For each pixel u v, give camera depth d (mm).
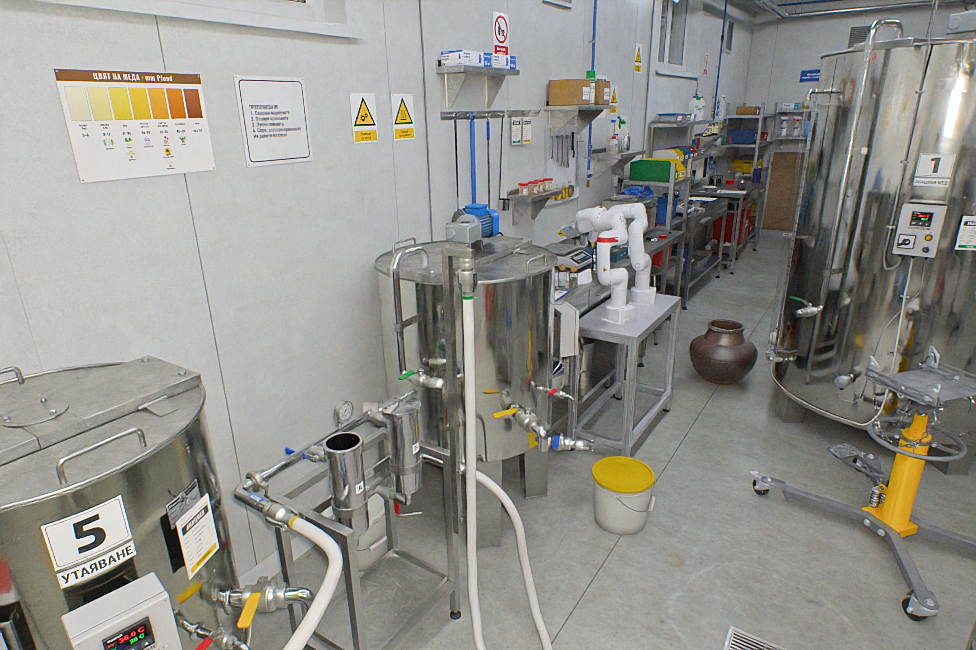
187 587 1337
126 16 1684
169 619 1155
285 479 2481
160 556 1260
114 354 1816
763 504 2885
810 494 2790
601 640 2166
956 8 6978
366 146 2538
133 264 1817
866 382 3094
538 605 2222
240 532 2333
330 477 1740
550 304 2459
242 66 2003
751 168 7751
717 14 6607
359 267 2628
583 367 3843
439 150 2953
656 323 3198
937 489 2969
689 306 5760
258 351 2257
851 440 3416
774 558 2540
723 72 7253
